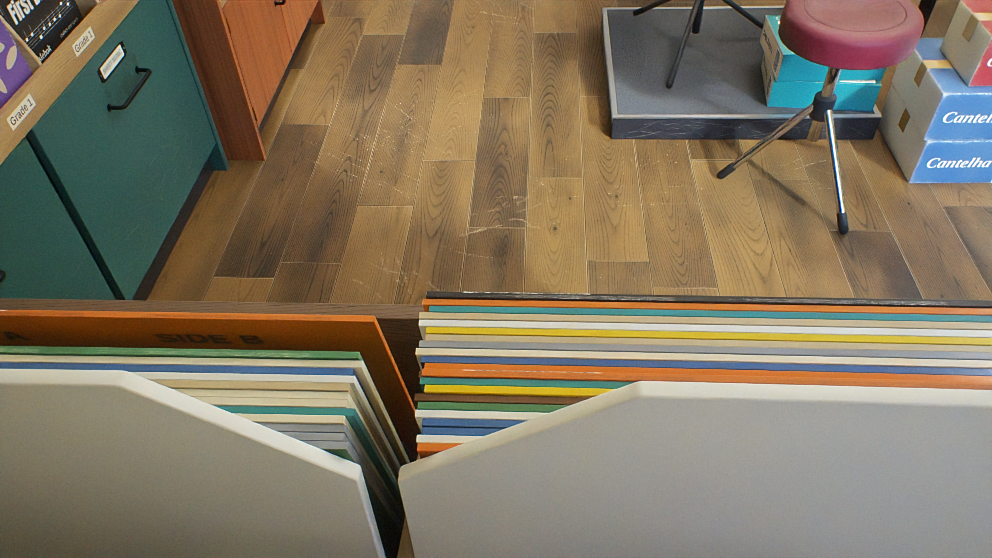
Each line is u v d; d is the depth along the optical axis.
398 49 2.815
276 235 2.100
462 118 2.485
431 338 0.433
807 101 2.308
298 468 0.386
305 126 2.474
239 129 2.270
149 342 0.496
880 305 0.432
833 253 1.994
